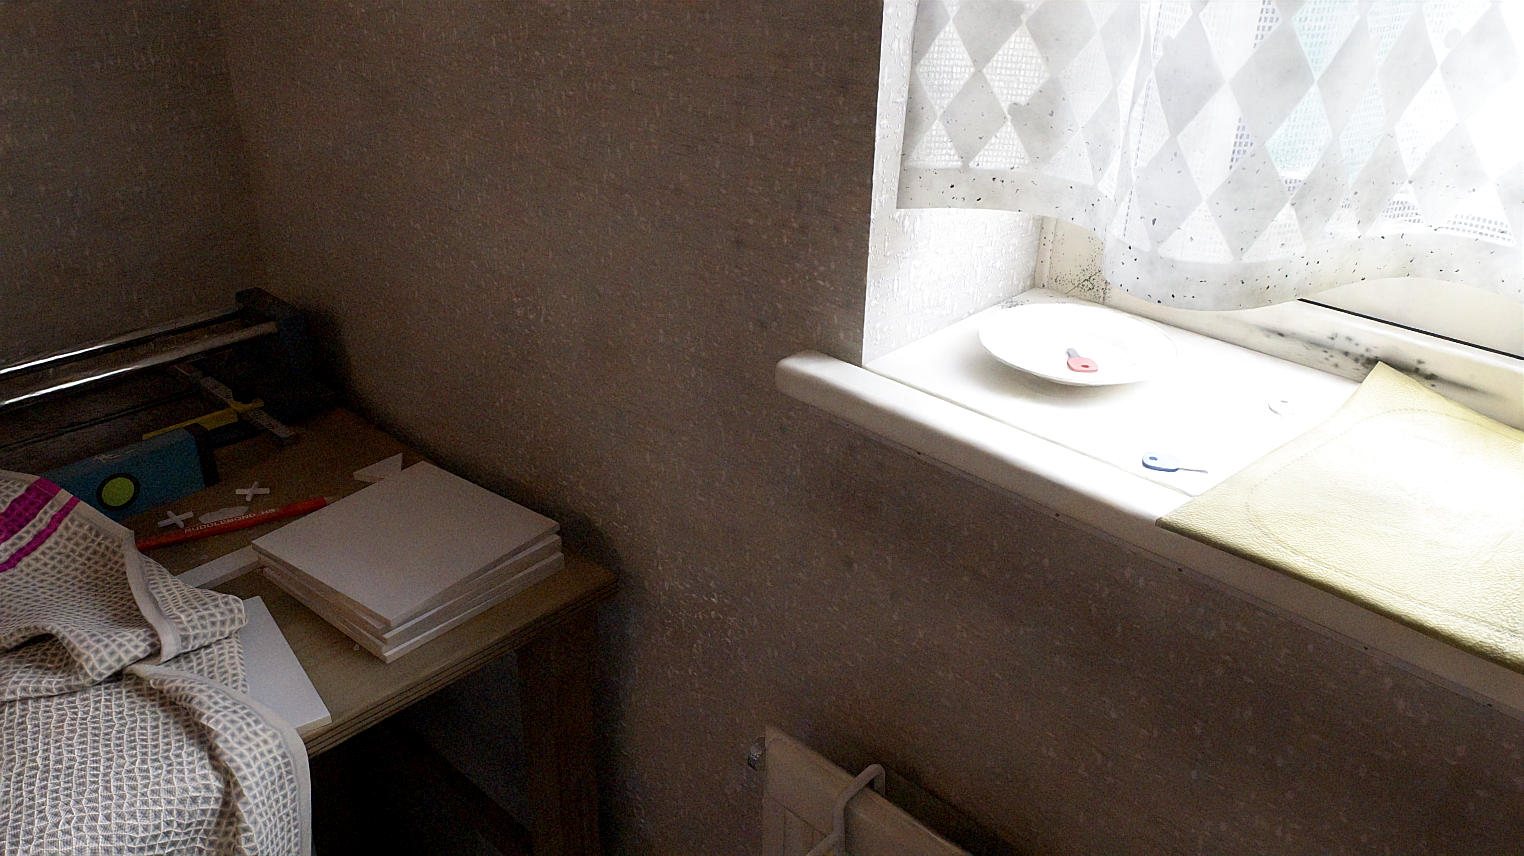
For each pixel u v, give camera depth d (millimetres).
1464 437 634
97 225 1110
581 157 830
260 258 1227
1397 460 610
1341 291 711
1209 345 743
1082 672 672
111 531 911
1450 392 671
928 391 681
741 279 760
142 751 726
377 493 942
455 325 1016
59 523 902
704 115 736
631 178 801
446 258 991
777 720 881
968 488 686
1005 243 781
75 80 1061
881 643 778
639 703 1005
